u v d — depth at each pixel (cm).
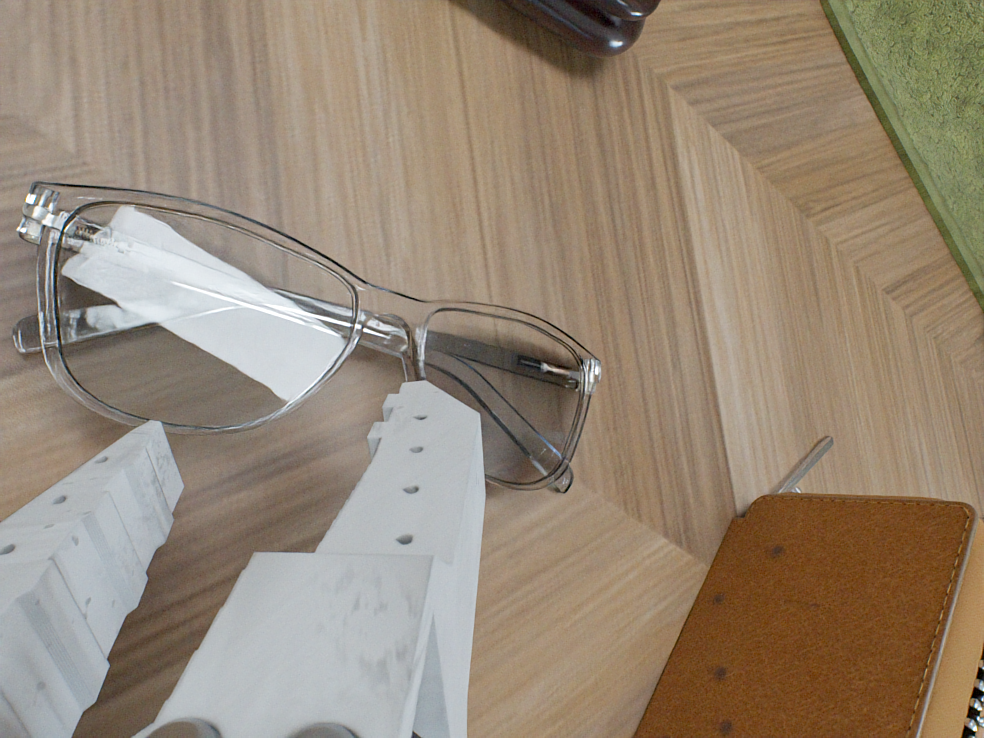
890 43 28.2
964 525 14.7
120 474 9.3
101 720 12.5
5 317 12.8
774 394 22.3
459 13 18.8
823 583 16.4
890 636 14.2
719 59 23.7
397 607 5.3
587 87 20.6
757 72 24.6
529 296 18.4
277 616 5.2
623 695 17.8
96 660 8.2
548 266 18.9
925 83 28.8
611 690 17.6
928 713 12.8
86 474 9.3
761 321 22.6
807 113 25.7
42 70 13.7
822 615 15.8
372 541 7.3
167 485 10.7
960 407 27.3
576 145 20.0
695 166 22.3
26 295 13.0
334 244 16.0
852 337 24.7
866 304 25.5
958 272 28.9
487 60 19.0
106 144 14.1
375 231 16.6
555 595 17.3
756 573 18.2
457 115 18.2
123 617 9.1
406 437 9.5
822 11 27.2
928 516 15.5
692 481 20.1
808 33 26.5
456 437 9.5
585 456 18.4
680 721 16.8
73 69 14.0
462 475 8.5
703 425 20.6
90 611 8.3
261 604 5.4
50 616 7.4
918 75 28.7
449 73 18.3
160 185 14.4
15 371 12.7
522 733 16.3
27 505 8.6
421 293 16.9
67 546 8.0
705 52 23.5
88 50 14.2
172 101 14.8
